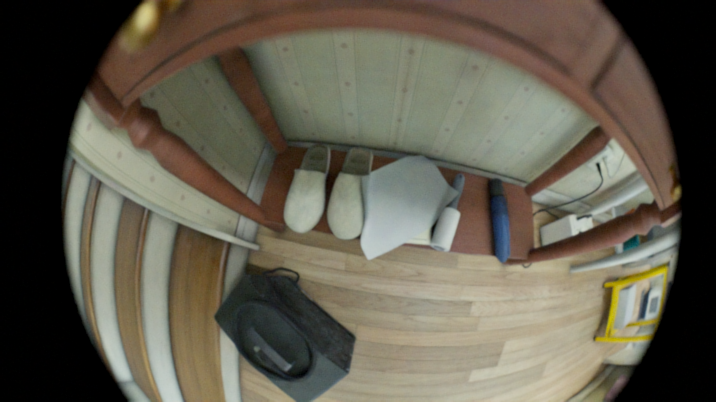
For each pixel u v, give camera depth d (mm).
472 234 543
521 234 541
